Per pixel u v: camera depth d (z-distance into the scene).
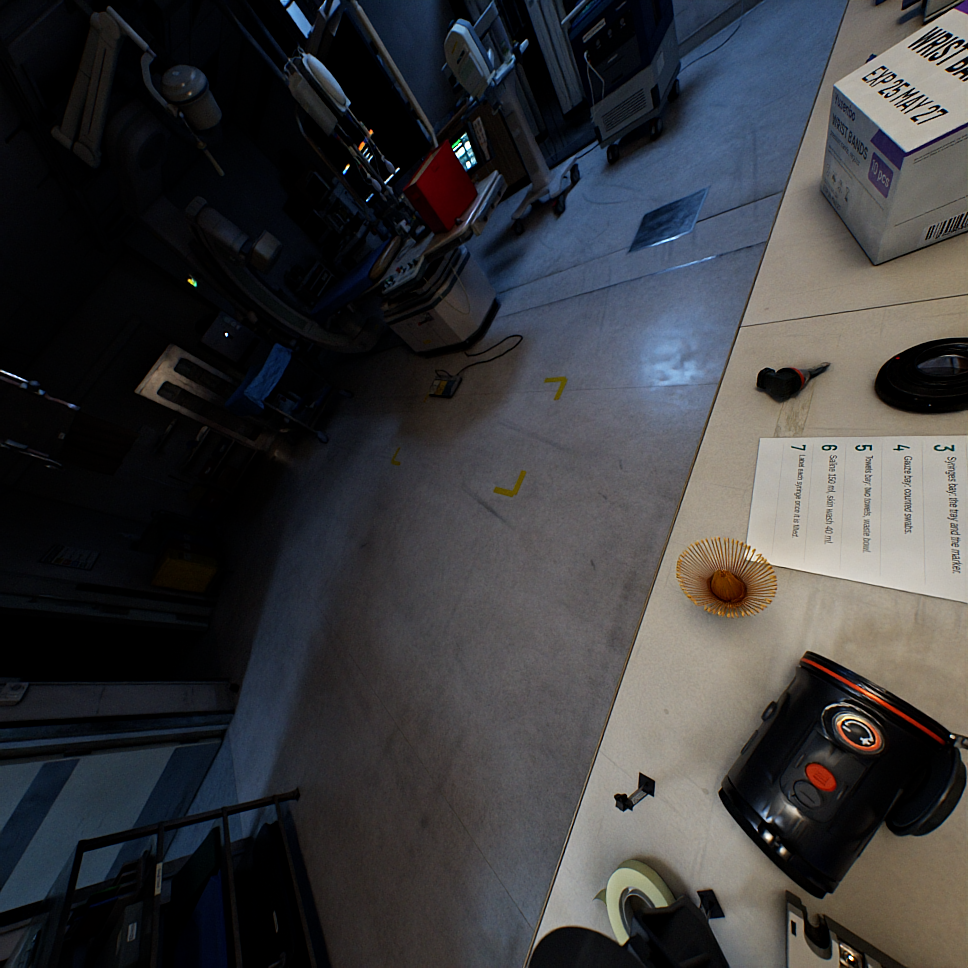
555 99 2.883
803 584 0.294
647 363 1.569
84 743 2.001
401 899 1.203
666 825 0.281
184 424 5.460
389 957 1.144
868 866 0.217
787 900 0.220
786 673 0.277
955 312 0.310
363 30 3.409
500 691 1.313
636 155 2.470
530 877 1.001
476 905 1.054
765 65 1.993
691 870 0.262
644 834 0.287
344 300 3.051
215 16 3.278
